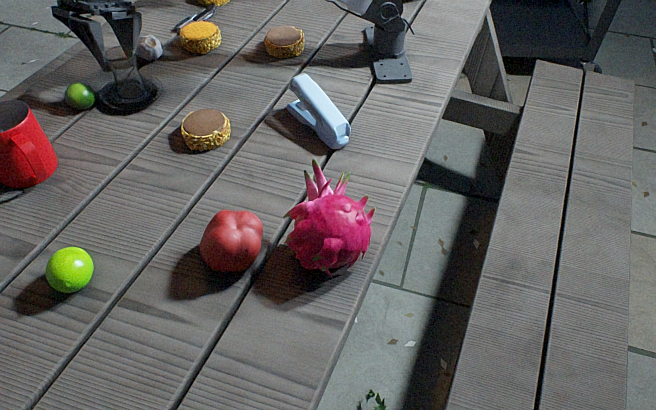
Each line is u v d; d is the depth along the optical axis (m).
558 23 2.242
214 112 0.866
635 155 1.969
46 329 0.628
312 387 0.588
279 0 1.196
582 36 2.174
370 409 1.305
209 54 1.039
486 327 0.965
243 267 0.671
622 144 1.322
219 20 1.130
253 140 0.868
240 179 0.806
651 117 2.128
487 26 1.371
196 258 0.704
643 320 1.492
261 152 0.849
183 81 0.976
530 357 0.926
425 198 1.795
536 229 1.127
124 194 0.780
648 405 1.327
